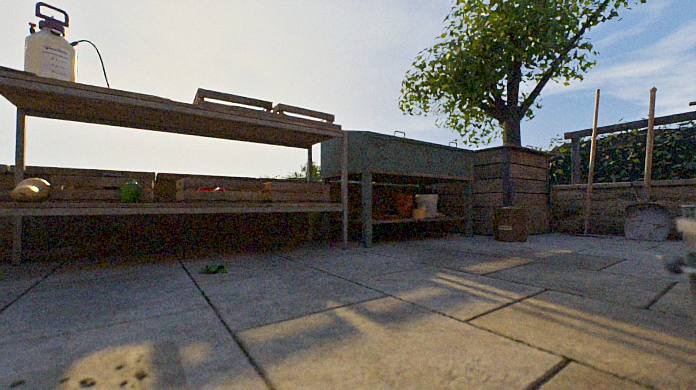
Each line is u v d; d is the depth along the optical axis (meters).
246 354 0.592
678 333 0.666
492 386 0.475
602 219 2.839
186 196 1.503
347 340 0.639
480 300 0.906
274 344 0.620
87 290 1.014
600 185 2.839
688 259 0.377
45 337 0.651
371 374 0.510
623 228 2.714
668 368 0.524
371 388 0.471
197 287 1.076
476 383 0.484
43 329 0.694
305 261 1.542
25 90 1.213
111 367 0.526
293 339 0.644
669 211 2.482
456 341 0.634
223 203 1.511
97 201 1.343
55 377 0.494
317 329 0.696
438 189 3.249
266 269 1.348
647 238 2.383
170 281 1.134
